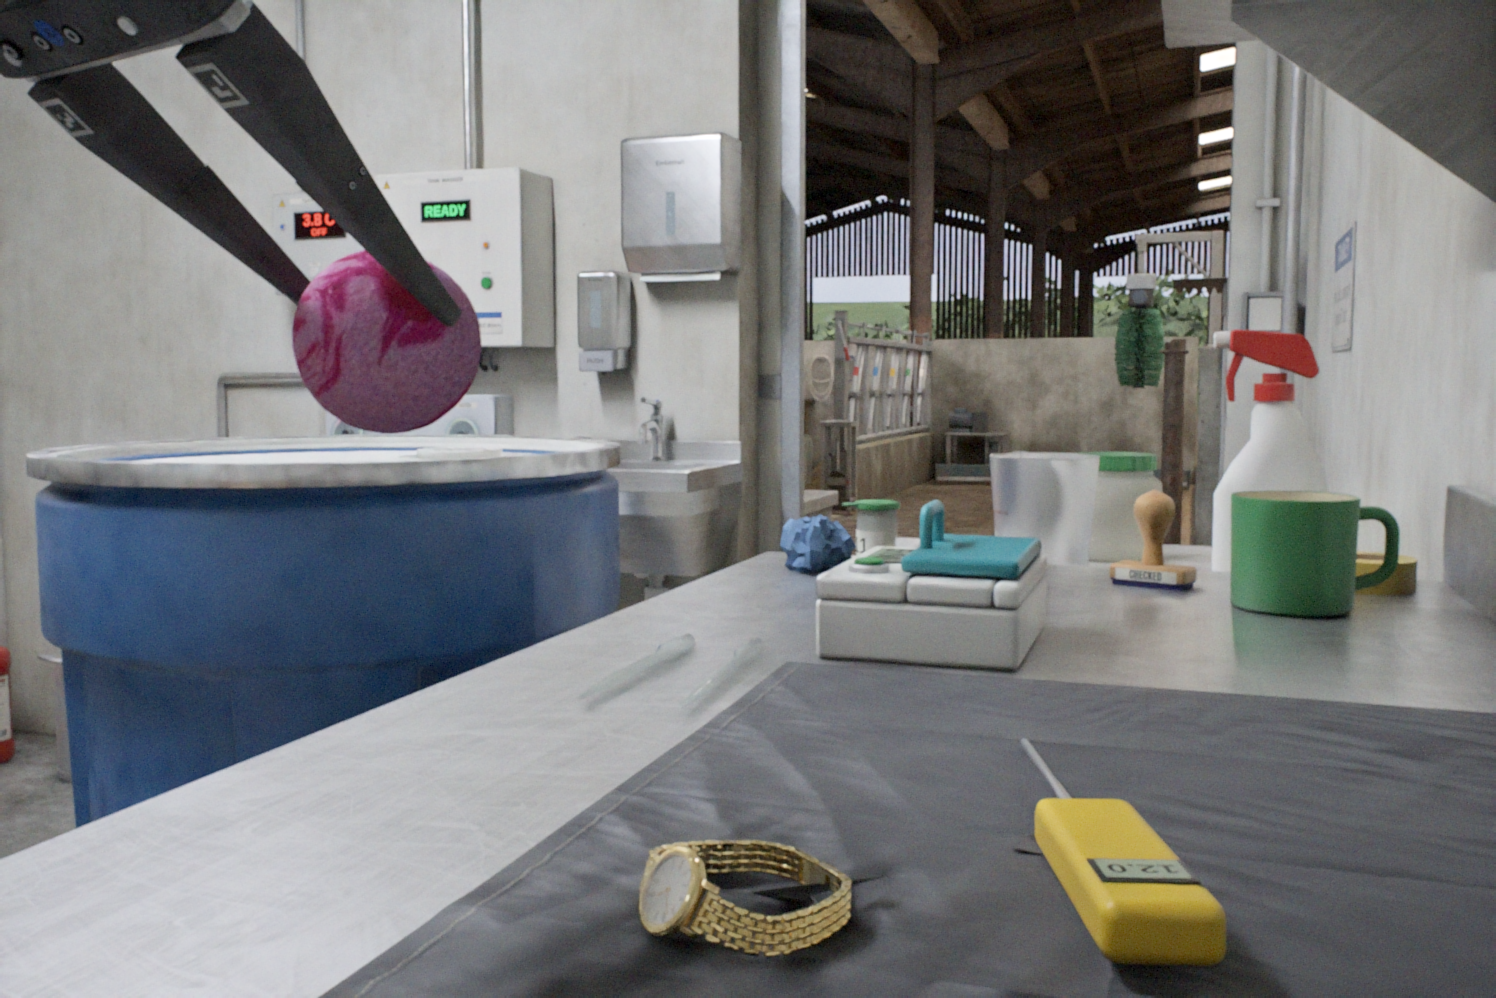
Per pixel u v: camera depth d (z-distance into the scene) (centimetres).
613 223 317.1
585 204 319.1
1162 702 66.3
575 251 321.0
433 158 332.3
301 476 112.0
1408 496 133.1
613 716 64.1
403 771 55.1
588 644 81.6
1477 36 89.7
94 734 127.6
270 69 38.3
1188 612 92.5
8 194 380.3
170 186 46.1
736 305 308.2
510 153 324.9
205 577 113.2
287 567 113.2
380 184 318.4
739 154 302.6
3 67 42.7
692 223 296.3
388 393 46.9
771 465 327.4
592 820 48.7
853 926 39.1
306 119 39.7
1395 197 147.8
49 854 45.5
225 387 359.7
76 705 130.8
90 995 35.1
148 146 45.3
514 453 163.0
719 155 292.9
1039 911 40.3
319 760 56.7
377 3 334.1
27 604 390.5
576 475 132.6
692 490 279.8
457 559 118.6
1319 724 62.1
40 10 38.6
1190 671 73.8
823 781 53.1
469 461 117.9
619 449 141.4
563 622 128.4
